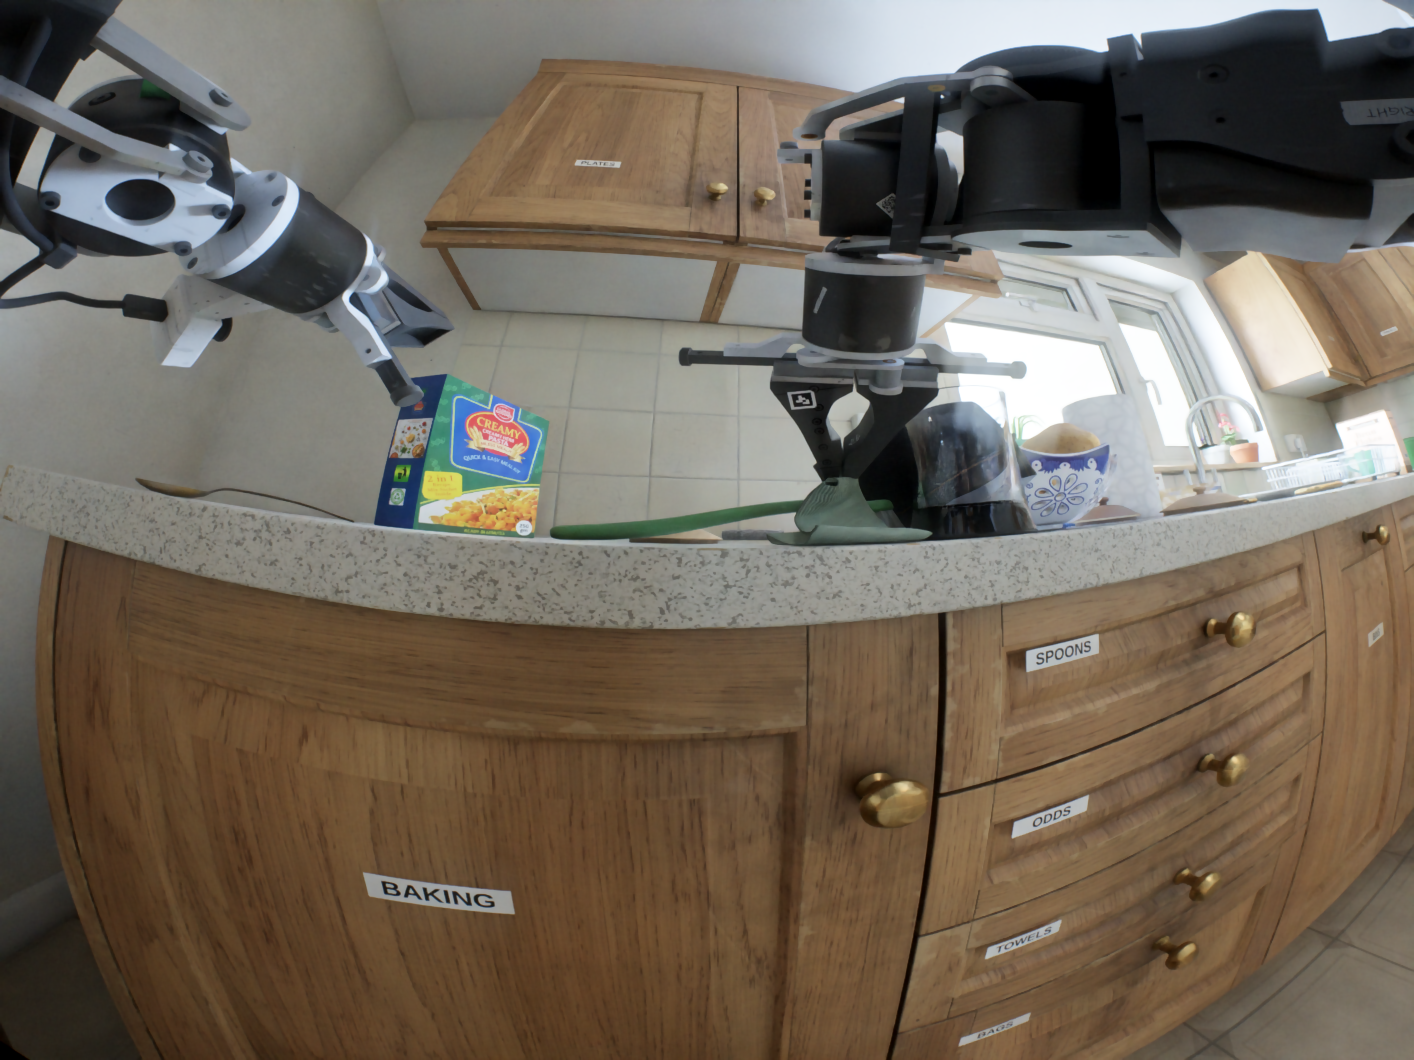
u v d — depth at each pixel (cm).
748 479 83.1
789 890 13.2
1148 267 151.1
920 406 24.1
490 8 79.7
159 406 53.6
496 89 108.8
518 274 76.0
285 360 76.3
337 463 70.8
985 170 12.3
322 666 15.0
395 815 12.2
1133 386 133.8
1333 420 141.9
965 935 11.4
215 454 65.2
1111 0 67.1
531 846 12.8
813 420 25.5
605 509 76.4
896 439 33.4
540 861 12.4
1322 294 130.9
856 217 18.0
